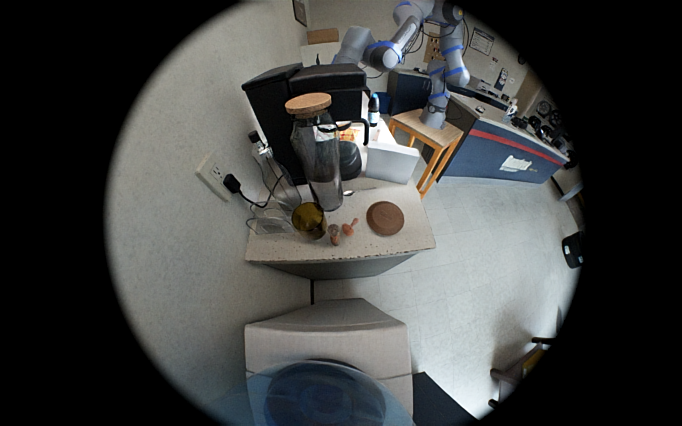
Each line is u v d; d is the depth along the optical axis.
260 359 0.183
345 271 0.679
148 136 0.095
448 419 0.220
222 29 0.135
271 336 0.208
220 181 0.271
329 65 0.258
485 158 1.176
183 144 0.171
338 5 0.908
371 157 0.399
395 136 2.097
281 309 0.538
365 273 0.852
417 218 0.401
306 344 0.204
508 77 1.338
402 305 1.028
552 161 0.934
